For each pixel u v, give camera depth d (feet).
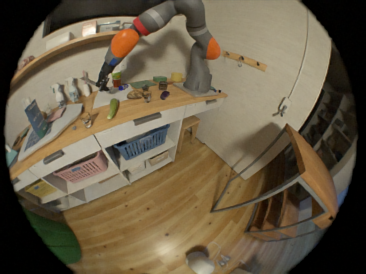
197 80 2.349
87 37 0.710
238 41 2.000
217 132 4.252
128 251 1.141
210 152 4.695
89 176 1.721
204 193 3.156
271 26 0.871
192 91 2.428
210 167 4.054
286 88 1.554
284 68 1.349
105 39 1.242
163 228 2.054
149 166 3.468
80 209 1.518
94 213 1.699
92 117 1.206
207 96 2.515
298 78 1.090
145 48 2.191
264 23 0.966
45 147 0.510
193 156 4.378
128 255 1.019
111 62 1.062
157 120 1.944
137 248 1.324
